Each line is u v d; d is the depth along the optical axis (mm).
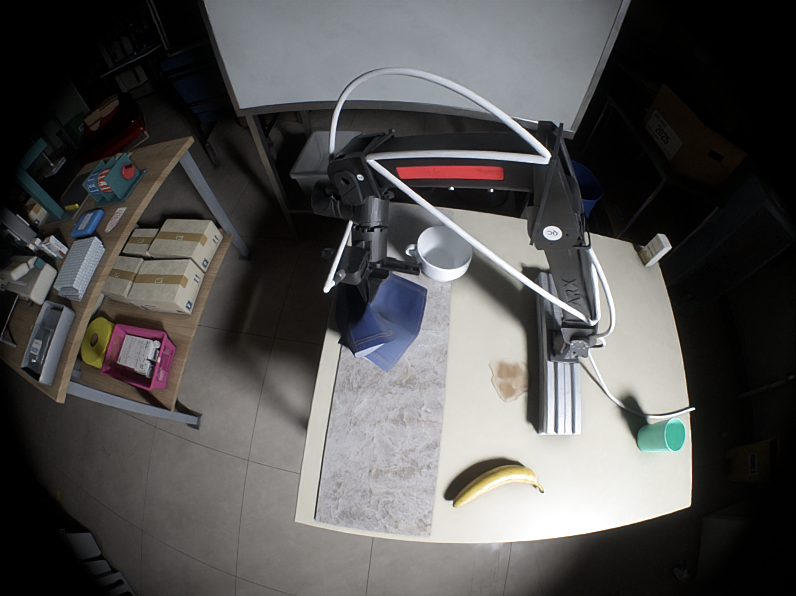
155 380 962
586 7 430
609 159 2140
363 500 478
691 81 1441
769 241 743
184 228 1238
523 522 458
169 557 865
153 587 763
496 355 604
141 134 2420
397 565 963
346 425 538
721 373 1292
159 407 957
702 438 1125
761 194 685
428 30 597
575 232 273
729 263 1004
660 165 886
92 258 607
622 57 1847
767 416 931
